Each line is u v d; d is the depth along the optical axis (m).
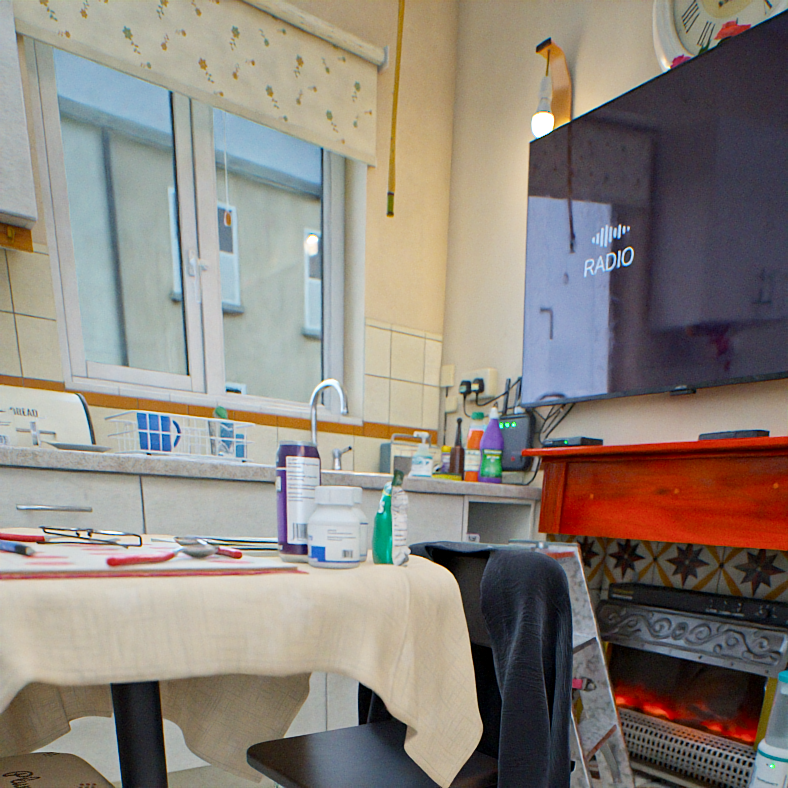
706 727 2.297
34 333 1.893
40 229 1.840
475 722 0.880
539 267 2.082
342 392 2.170
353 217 2.376
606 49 1.914
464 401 2.517
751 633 2.029
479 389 2.435
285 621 0.585
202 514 1.752
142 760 0.927
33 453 1.486
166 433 1.788
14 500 1.510
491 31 2.208
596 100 1.963
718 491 1.844
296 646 0.601
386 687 0.685
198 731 1.316
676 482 1.935
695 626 2.163
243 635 0.567
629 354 1.920
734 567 2.196
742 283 1.643
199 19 1.886
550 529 2.304
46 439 1.641
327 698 2.138
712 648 2.100
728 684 2.252
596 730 1.922
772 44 1.477
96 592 0.521
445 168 2.434
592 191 1.886
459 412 2.623
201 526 1.759
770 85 1.498
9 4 1.468
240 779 2.104
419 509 2.124
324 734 1.281
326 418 2.455
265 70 2.012
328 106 2.138
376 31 2.171
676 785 2.355
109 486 1.610
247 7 1.941
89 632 0.521
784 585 2.083
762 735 2.069
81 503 1.587
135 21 1.809
